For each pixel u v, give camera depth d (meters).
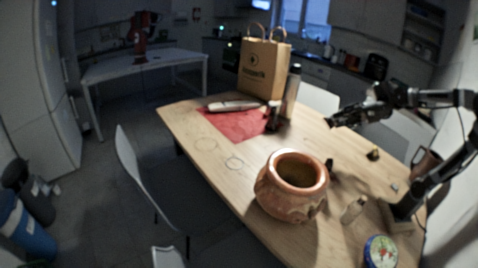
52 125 0.899
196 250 0.932
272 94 0.913
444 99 0.211
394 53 1.442
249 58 0.871
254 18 3.015
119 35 2.421
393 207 0.382
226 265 0.516
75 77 1.379
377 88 0.445
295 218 0.323
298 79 0.703
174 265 0.325
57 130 0.953
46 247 0.498
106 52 2.081
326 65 1.794
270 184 0.364
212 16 3.489
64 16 0.885
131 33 1.450
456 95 0.168
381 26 1.255
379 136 0.833
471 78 0.239
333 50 1.937
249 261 0.538
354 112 0.485
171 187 0.785
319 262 0.299
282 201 0.337
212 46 3.462
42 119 0.804
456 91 0.166
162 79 3.086
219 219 0.659
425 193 0.262
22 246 0.298
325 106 1.131
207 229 0.613
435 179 0.239
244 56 0.907
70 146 1.124
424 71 1.182
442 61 0.745
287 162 0.473
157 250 0.265
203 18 3.386
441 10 0.529
